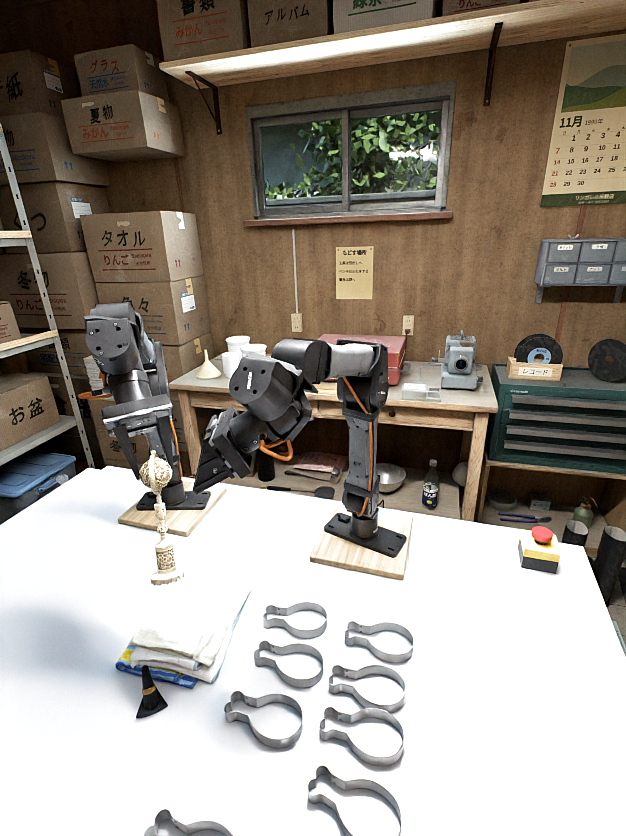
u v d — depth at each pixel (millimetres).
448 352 1800
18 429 1946
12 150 1899
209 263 2247
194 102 1960
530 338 1825
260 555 990
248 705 677
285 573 935
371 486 889
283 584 906
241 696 679
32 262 1885
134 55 1729
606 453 1708
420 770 588
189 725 652
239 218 2110
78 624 830
